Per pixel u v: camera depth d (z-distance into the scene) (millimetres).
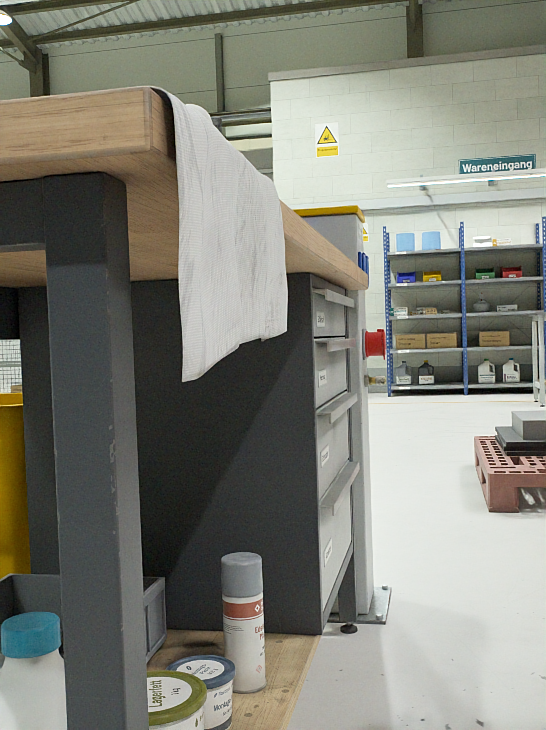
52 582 1442
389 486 3880
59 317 530
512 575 2410
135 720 550
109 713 536
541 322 7521
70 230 526
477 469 4173
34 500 1526
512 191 9502
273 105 10095
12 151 490
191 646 1397
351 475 1745
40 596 1448
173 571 1475
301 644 1388
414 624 2034
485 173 9121
